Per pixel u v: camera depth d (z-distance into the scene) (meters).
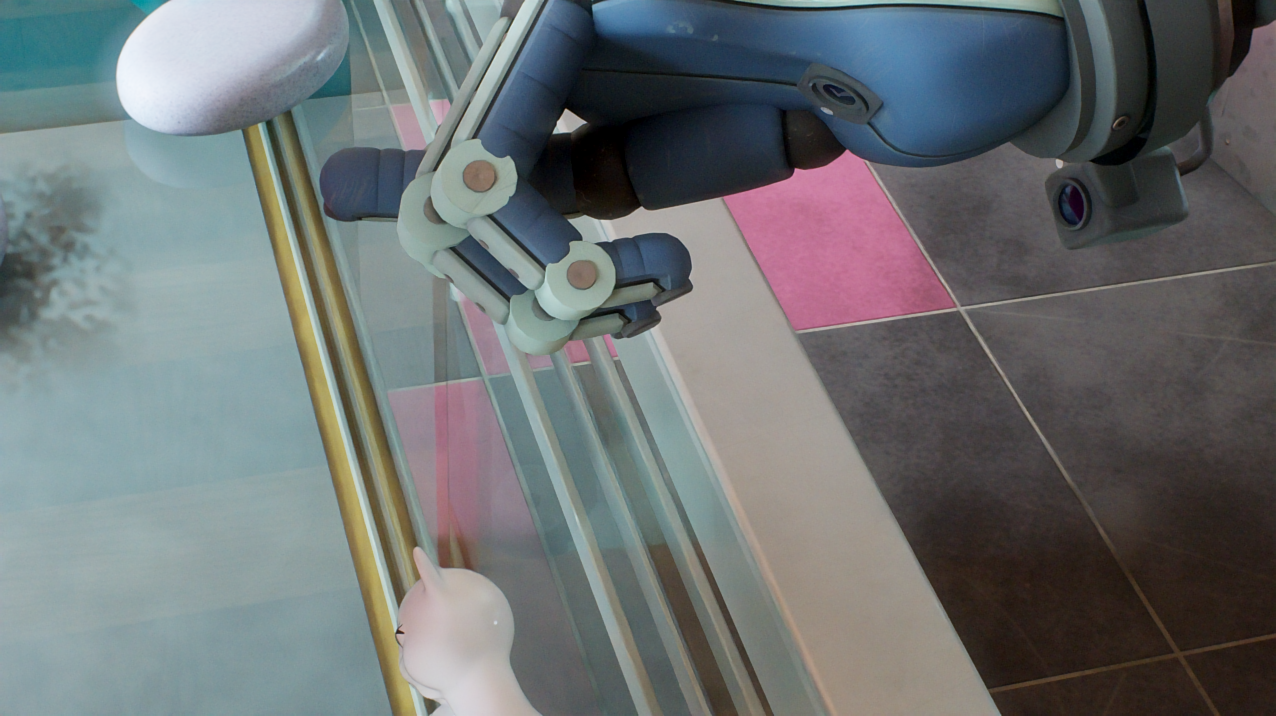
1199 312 2.279
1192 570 1.978
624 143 0.403
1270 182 2.416
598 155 0.404
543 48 0.362
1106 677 1.871
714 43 0.367
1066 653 1.891
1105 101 0.379
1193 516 2.034
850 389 2.157
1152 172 0.475
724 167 0.400
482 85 0.363
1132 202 0.469
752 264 0.718
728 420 0.656
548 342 0.371
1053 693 1.854
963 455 2.087
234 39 0.766
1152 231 0.482
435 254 0.373
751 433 0.652
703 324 0.692
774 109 0.396
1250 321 2.271
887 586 0.604
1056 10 0.371
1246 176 2.453
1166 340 2.240
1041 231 2.381
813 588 0.602
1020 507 2.034
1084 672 1.876
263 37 0.768
